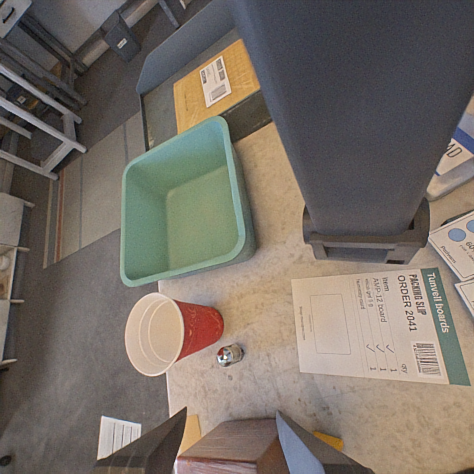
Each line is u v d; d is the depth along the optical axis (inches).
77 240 72.57
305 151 3.27
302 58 2.13
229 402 11.83
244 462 7.57
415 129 2.63
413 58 1.98
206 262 10.46
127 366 52.17
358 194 4.05
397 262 6.97
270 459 8.05
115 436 49.10
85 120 89.86
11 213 83.08
